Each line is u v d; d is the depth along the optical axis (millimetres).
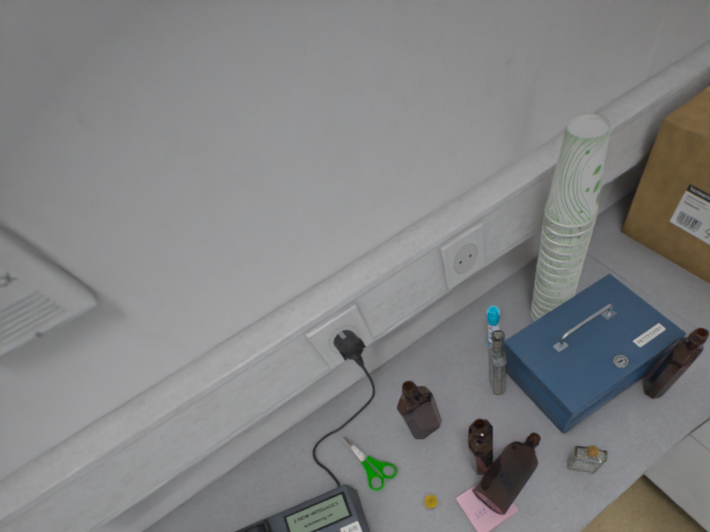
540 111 544
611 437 626
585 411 593
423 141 463
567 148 446
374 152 435
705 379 653
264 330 483
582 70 540
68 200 305
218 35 293
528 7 428
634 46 570
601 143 433
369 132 416
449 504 605
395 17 357
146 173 324
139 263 367
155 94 294
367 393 705
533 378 601
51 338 365
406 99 416
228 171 360
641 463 603
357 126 403
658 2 540
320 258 488
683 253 736
